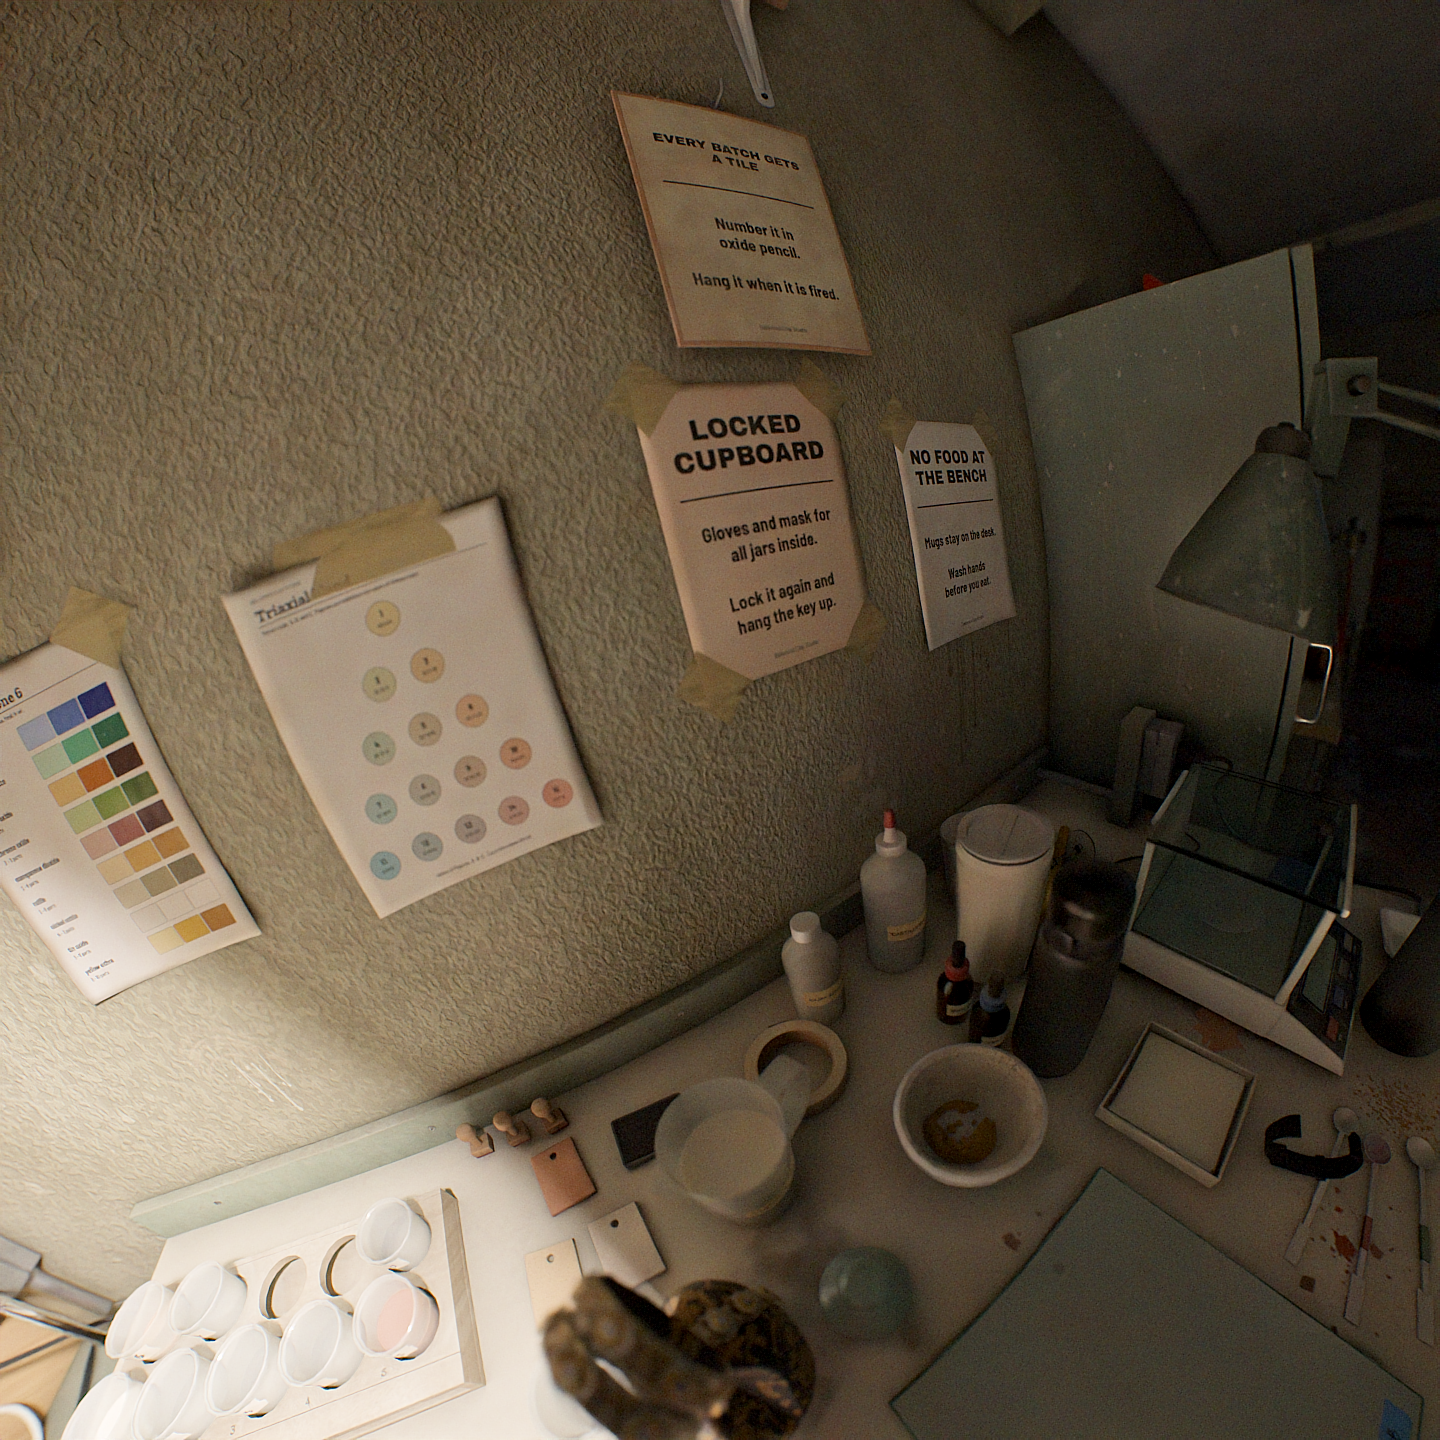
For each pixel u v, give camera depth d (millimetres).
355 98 155
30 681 163
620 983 468
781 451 411
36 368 119
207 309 169
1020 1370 145
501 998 407
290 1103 313
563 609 361
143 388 163
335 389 235
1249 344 287
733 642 436
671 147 257
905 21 304
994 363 523
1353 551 960
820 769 524
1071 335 458
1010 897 396
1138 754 549
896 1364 174
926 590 540
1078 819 654
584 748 396
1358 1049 206
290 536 249
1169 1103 259
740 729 463
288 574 253
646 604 392
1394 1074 174
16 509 136
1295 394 272
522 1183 347
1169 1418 94
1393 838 989
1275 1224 150
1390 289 1017
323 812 300
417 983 364
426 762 336
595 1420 72
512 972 407
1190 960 327
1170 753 509
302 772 286
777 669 466
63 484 151
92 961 206
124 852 218
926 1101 335
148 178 114
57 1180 180
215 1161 273
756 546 424
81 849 198
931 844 635
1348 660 1128
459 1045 395
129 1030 226
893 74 328
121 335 144
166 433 182
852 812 565
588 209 268
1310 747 663
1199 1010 323
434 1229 276
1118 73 502
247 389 203
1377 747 1398
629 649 394
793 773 507
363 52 141
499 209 239
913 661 557
